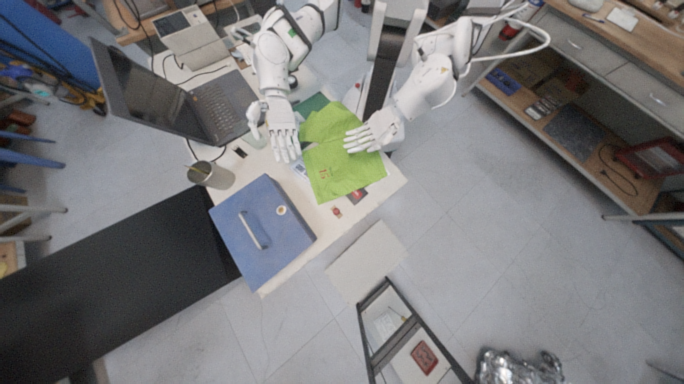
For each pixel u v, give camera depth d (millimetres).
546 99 1270
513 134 1487
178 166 1297
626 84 844
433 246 1151
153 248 685
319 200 494
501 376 796
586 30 853
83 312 601
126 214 1163
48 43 1097
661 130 1118
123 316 603
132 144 1350
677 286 1089
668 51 757
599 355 955
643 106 837
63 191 1203
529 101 1366
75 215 1149
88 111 1448
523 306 1040
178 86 570
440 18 1633
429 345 877
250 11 845
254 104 334
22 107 1445
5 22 935
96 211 1163
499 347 965
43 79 1093
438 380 828
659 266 1133
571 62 1292
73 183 1226
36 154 1295
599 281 1095
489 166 1371
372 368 564
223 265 679
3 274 874
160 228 712
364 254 1034
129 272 652
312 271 1080
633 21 826
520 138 1474
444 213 1230
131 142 1356
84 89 1263
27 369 536
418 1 501
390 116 369
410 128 1476
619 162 1193
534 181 1336
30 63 1017
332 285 1057
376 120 397
